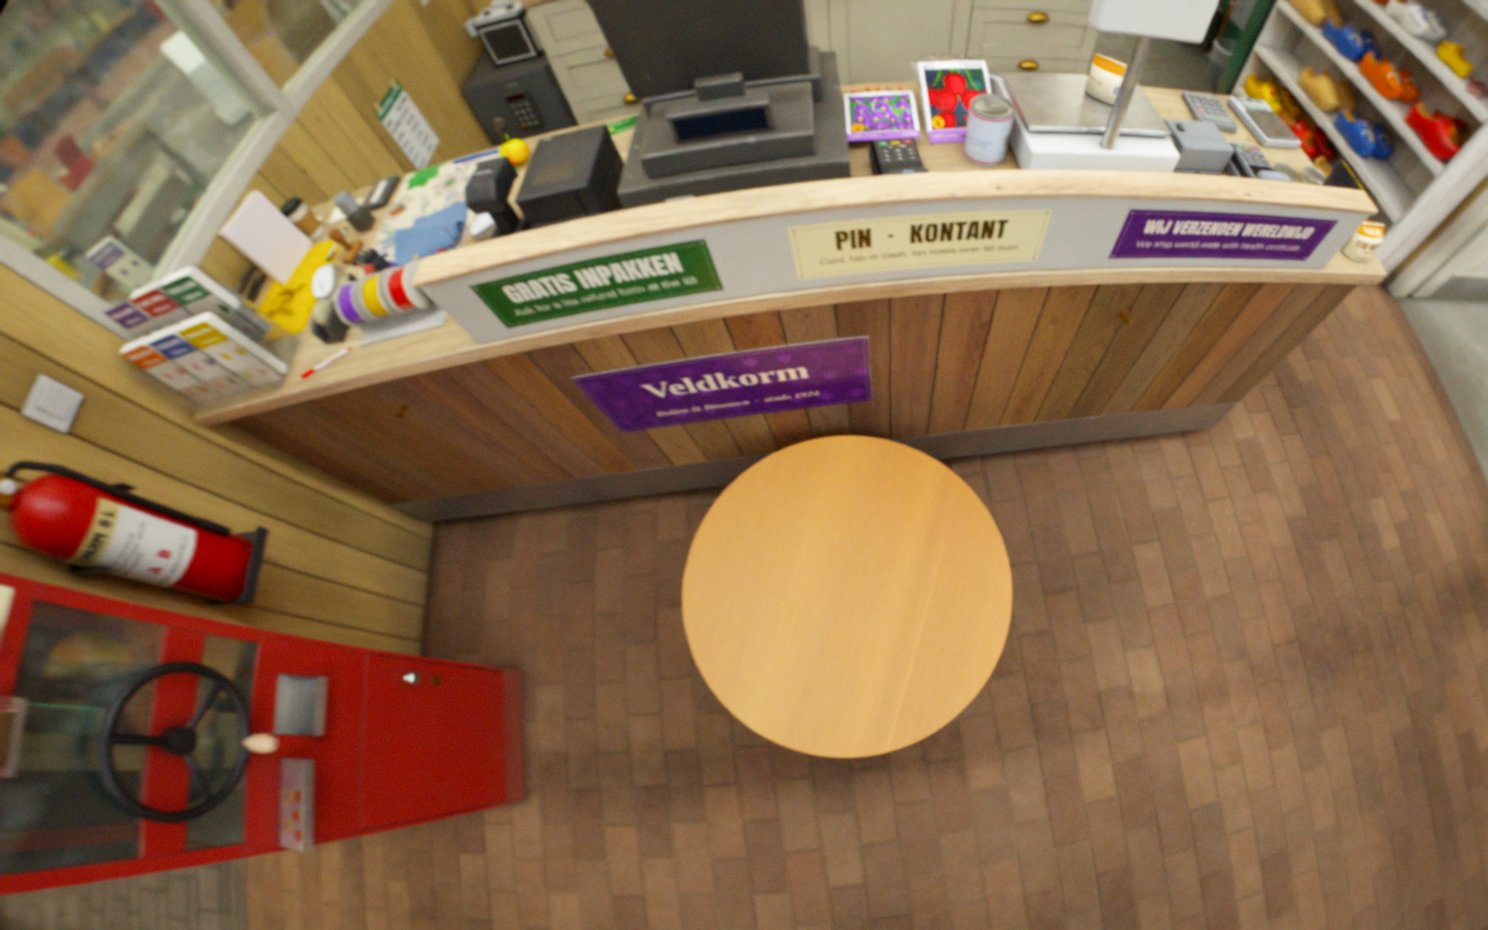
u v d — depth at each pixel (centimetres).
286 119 96.6
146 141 152.6
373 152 131.5
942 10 188.1
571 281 76.9
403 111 142.5
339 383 82.1
